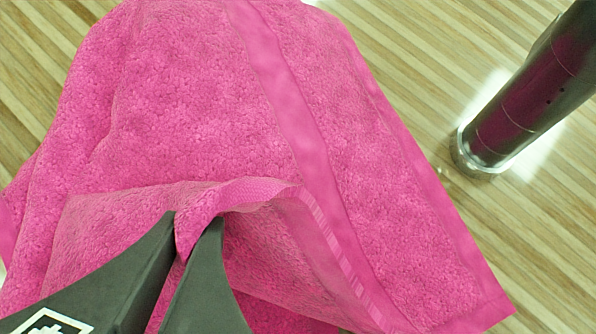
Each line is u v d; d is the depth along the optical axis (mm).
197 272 104
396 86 250
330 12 266
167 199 144
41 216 183
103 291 93
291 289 154
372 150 223
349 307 144
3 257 192
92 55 202
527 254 220
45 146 192
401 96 248
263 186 119
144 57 177
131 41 203
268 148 192
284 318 185
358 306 140
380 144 227
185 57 185
